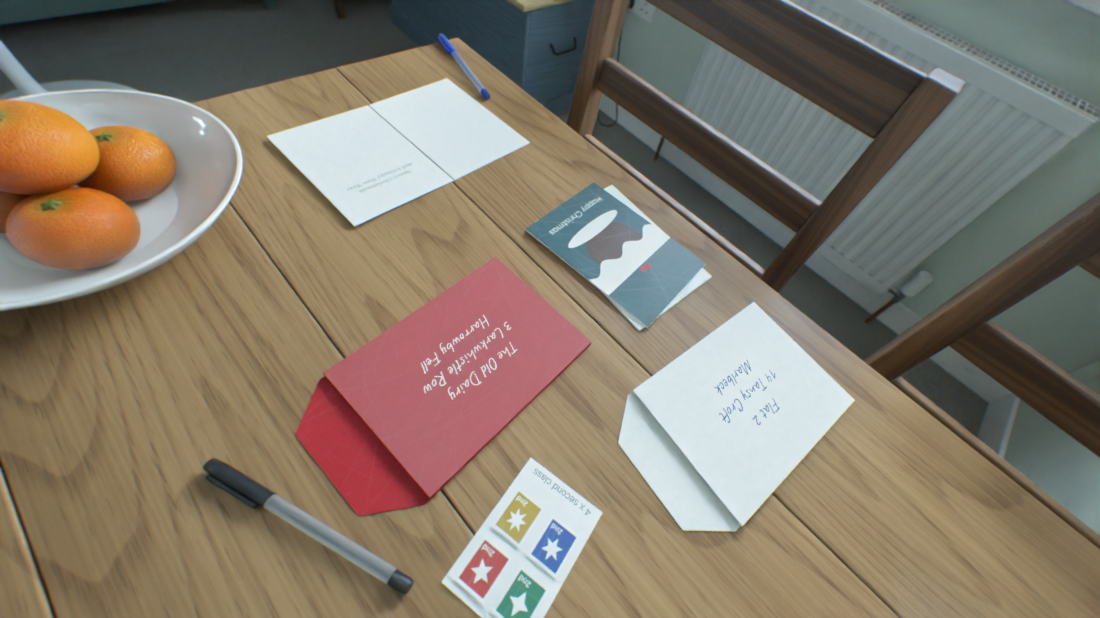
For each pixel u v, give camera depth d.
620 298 0.392
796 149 1.311
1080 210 0.371
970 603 0.302
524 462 0.302
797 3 1.125
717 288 0.426
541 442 0.312
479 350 0.337
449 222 0.412
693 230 0.467
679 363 0.363
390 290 0.359
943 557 0.317
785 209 0.534
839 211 0.484
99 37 1.579
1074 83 0.927
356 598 0.245
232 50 1.674
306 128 0.444
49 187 0.286
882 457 0.354
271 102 0.461
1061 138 0.912
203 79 1.553
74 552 0.234
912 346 0.493
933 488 0.347
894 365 0.516
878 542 0.315
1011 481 0.363
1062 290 1.112
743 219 1.654
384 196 0.411
